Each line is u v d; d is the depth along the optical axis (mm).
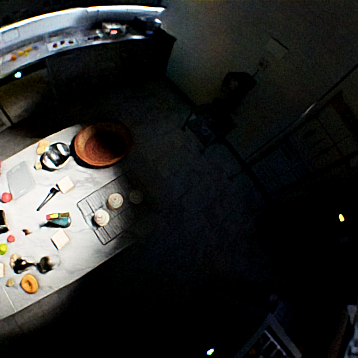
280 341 646
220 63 1787
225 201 2060
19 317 754
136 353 989
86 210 754
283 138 1600
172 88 2764
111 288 1266
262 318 718
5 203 596
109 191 834
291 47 1016
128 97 2348
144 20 1572
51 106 1874
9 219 576
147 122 2231
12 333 617
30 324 773
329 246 1151
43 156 717
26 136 1580
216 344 735
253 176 2327
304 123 1319
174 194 1892
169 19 1884
